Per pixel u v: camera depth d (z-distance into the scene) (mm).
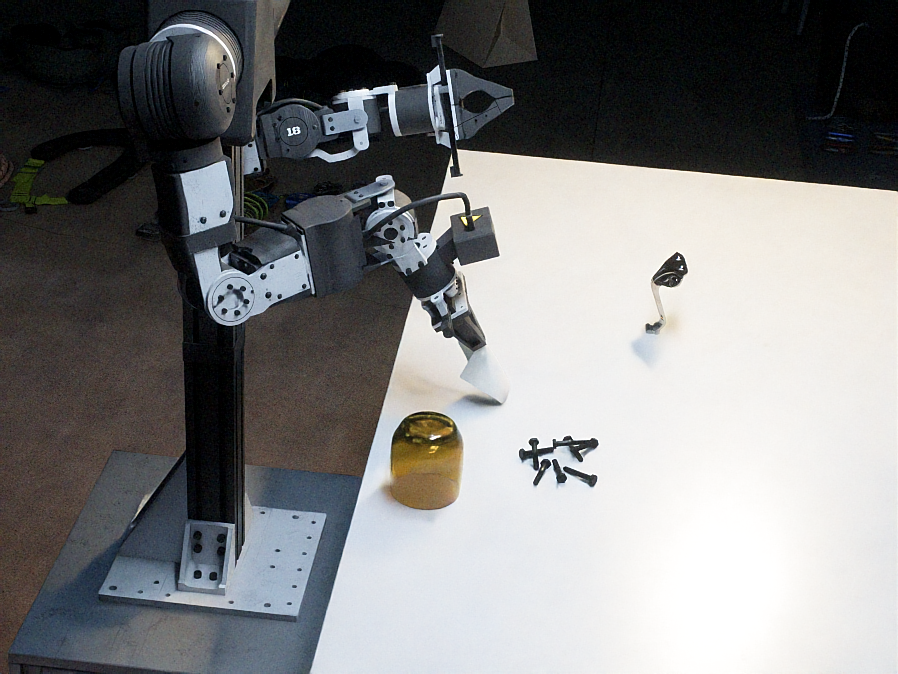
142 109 1598
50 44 4779
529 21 5215
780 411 1959
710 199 2501
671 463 1845
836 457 1876
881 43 4827
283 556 2106
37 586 2787
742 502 1784
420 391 1950
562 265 2271
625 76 5209
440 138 2020
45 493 3026
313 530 2160
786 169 4609
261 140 2001
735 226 2419
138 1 5583
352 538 1685
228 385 1946
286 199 4180
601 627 1582
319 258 1751
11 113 4636
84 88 4839
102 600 2022
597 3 5869
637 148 4681
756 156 4681
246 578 2062
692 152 4679
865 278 2291
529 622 1582
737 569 1677
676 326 2133
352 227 1766
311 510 2216
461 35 5287
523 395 1956
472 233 1807
